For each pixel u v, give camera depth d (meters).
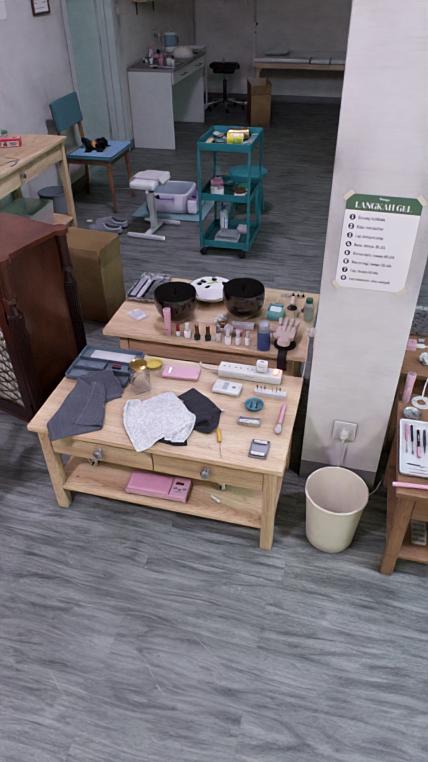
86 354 2.283
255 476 1.844
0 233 2.119
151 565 2.024
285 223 4.440
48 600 1.921
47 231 2.125
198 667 1.734
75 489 2.151
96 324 3.311
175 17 6.778
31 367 2.226
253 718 1.616
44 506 2.245
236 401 2.040
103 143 4.489
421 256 1.651
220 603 1.902
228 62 7.170
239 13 7.249
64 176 3.930
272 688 1.681
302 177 5.295
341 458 2.223
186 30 7.216
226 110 7.303
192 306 2.400
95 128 5.887
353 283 1.757
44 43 4.250
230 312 2.451
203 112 6.903
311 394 2.068
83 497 2.278
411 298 1.739
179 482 2.118
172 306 2.359
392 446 2.164
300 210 4.648
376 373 1.939
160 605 1.900
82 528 2.157
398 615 1.856
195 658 1.757
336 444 2.185
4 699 1.668
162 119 5.920
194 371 2.160
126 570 2.009
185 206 4.565
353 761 1.525
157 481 2.119
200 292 2.657
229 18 7.313
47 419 1.981
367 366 1.931
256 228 4.187
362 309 1.805
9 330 2.176
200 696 1.667
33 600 1.922
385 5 1.309
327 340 1.909
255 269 3.827
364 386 1.985
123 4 5.409
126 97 5.788
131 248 4.126
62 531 2.148
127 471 2.211
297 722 1.605
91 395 2.052
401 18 1.316
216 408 1.999
